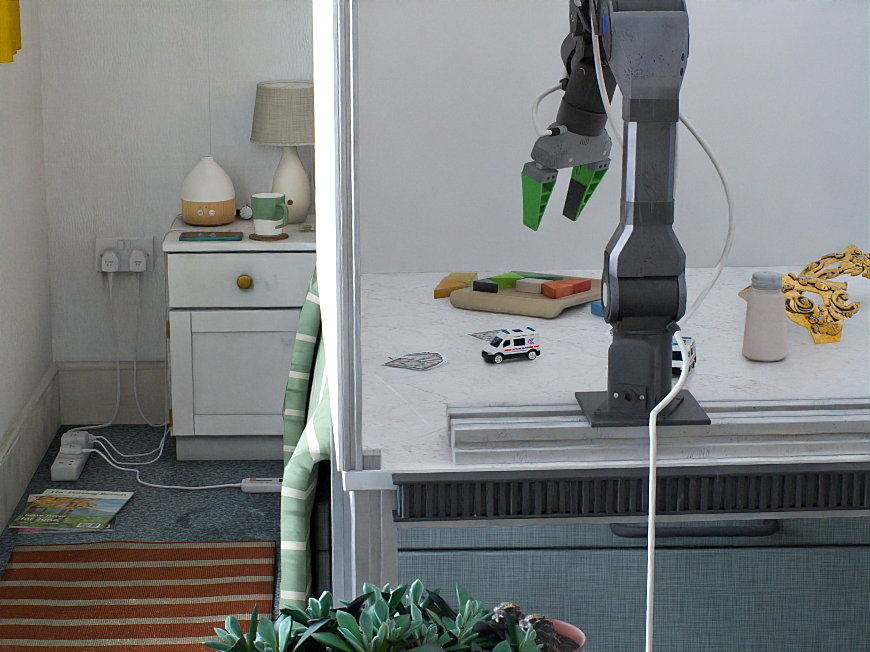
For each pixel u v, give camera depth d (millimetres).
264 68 5469
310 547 3643
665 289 2293
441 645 1266
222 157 5517
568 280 3084
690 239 3298
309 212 5553
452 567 3643
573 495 2264
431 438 2392
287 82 5430
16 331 5085
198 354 5216
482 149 3244
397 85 3213
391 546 2304
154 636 4153
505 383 2627
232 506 4965
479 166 3249
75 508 4921
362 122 3221
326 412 3558
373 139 3228
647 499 2271
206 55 5458
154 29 5441
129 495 5016
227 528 4810
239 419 5249
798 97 3261
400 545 3633
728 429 2305
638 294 2290
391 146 3232
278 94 5283
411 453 2335
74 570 4518
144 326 5611
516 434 2289
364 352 2783
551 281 3073
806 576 3660
